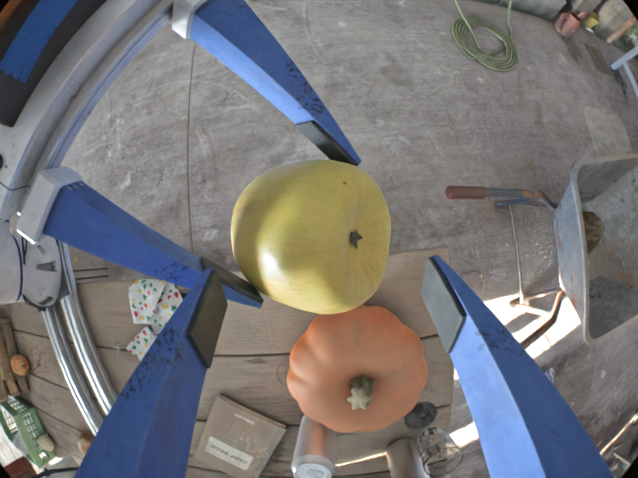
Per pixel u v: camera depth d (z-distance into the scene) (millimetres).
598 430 1034
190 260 114
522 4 1134
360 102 1273
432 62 1254
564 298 1149
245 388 480
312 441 361
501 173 1208
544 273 1169
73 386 471
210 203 1307
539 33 1203
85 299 516
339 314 379
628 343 1060
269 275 113
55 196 69
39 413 532
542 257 1173
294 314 479
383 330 348
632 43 1004
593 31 1143
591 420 1057
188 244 1307
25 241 383
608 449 982
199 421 485
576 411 1086
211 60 1346
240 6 83
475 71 1235
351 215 110
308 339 368
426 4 1269
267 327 481
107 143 1380
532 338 709
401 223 1239
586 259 598
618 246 766
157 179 1336
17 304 545
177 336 71
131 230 93
